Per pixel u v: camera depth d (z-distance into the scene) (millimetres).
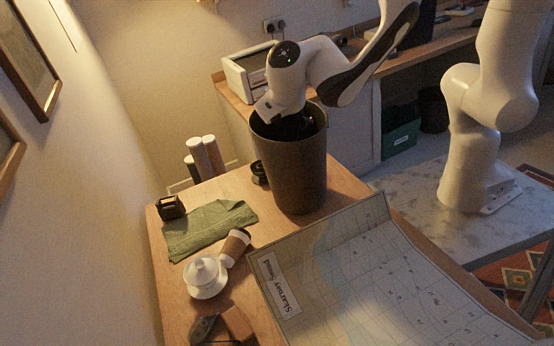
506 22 672
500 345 608
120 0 1805
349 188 1061
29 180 515
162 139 2289
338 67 700
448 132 2489
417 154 2362
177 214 1100
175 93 2165
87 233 653
